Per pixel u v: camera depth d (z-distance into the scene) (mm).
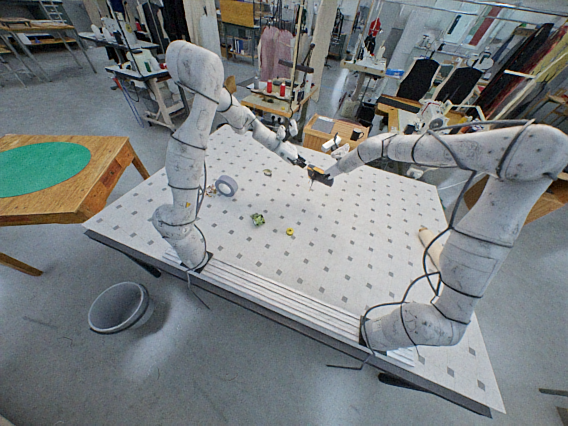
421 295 835
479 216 371
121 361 1113
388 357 669
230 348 1211
